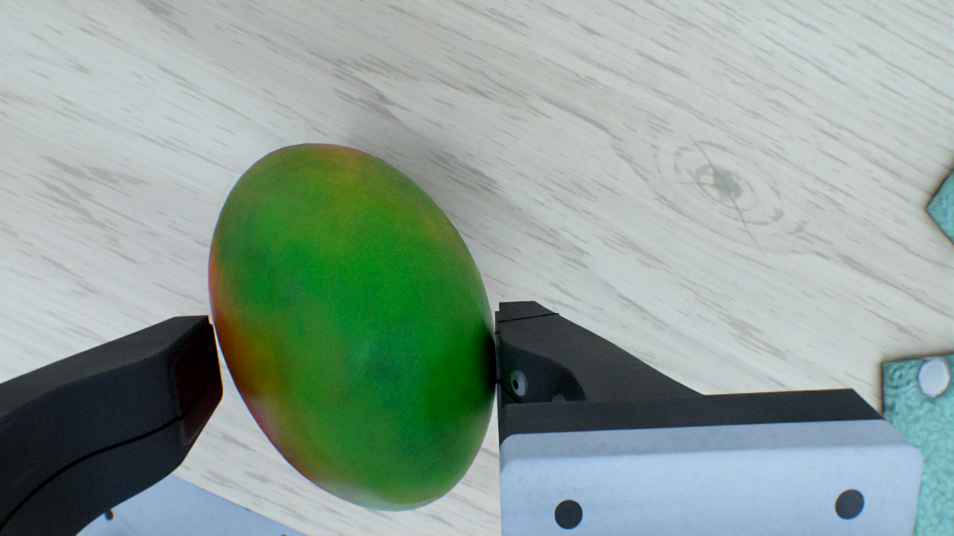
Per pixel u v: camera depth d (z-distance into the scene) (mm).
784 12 198
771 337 199
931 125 201
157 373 117
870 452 59
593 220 196
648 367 100
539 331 118
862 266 200
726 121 198
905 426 197
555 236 196
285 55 191
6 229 188
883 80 200
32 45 187
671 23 196
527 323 122
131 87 189
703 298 198
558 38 195
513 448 62
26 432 99
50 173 188
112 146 189
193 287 190
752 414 65
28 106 187
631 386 94
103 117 188
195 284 190
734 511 61
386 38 192
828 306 200
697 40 197
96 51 188
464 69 193
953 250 202
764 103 198
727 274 198
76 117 188
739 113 198
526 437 63
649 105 196
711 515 61
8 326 188
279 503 193
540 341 113
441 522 195
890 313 201
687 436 62
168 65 189
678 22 196
